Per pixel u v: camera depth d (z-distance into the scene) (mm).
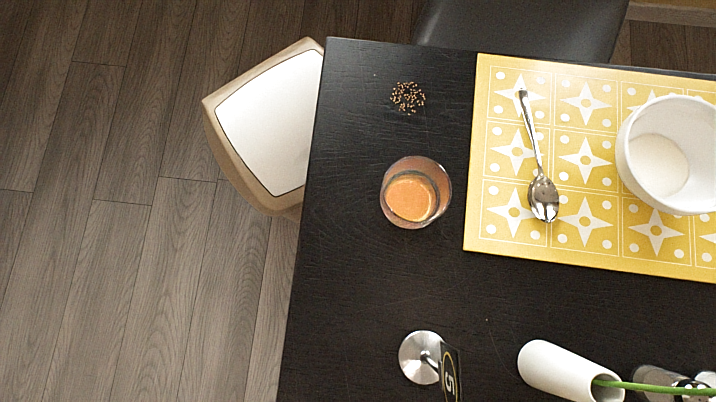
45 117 1339
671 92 541
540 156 521
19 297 1215
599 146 524
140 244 1250
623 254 495
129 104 1350
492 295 489
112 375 1169
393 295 488
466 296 488
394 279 493
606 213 506
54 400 1154
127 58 1386
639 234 500
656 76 546
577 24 894
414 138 531
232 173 782
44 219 1266
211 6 1430
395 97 542
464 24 892
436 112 539
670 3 1351
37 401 1154
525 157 521
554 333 480
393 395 465
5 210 1272
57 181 1292
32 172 1298
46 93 1357
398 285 491
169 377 1168
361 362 472
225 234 1257
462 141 531
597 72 547
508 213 505
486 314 484
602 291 490
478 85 543
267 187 776
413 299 487
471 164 519
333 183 518
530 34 890
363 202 513
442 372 365
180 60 1385
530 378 445
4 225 1262
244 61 1385
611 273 495
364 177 520
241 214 1271
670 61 1389
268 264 1238
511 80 544
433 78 550
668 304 487
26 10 1425
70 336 1192
